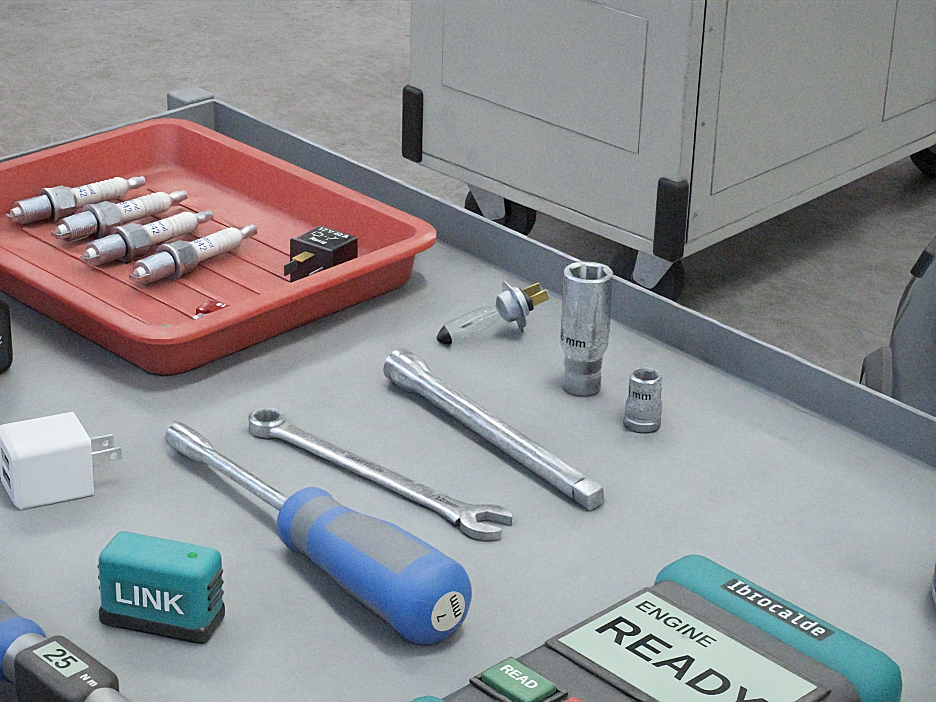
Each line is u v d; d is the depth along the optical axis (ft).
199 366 3.503
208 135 4.156
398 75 13.082
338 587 2.944
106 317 3.440
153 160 4.214
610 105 9.618
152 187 4.137
